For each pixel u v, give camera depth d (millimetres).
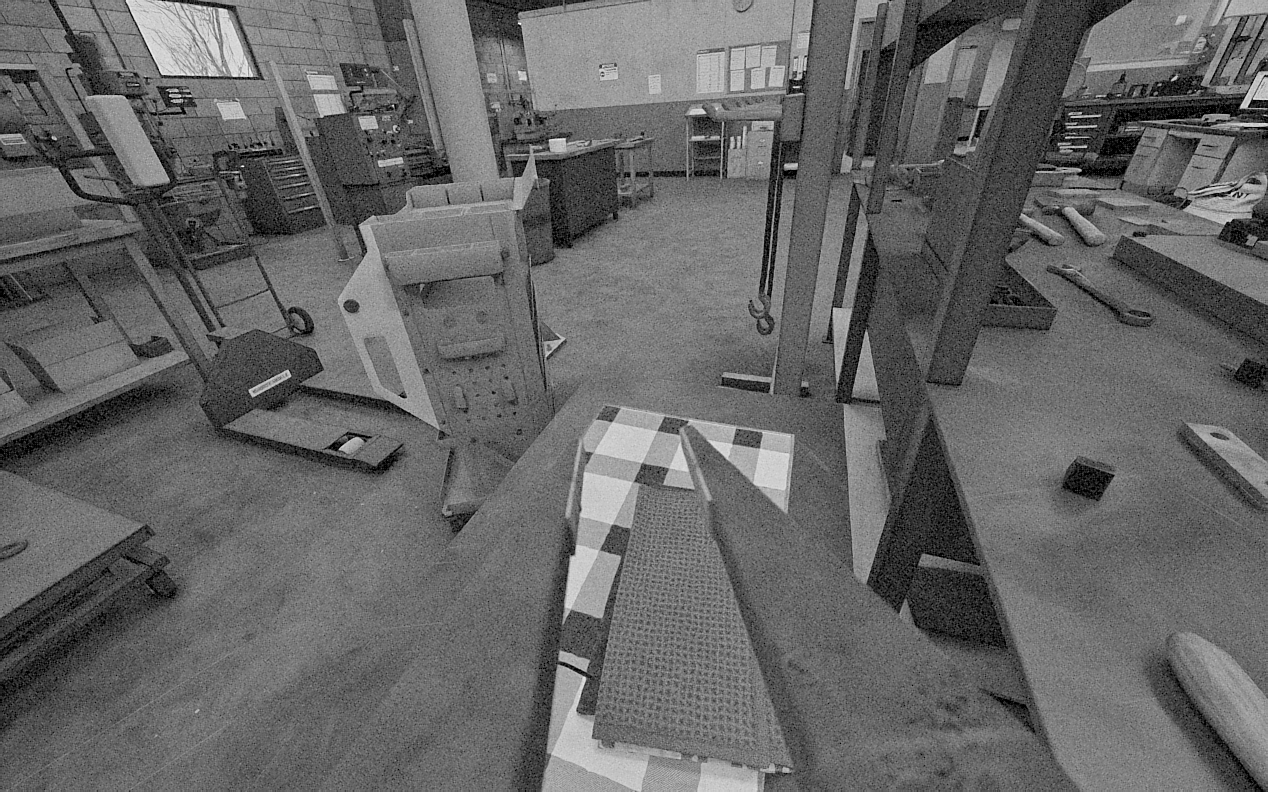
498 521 615
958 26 1141
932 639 970
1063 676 292
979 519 401
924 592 1036
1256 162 3708
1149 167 4581
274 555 1535
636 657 432
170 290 4264
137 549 1381
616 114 8424
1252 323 634
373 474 1856
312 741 408
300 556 1524
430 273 1089
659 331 2844
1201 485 418
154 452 2080
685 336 2762
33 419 2030
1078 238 1057
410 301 1167
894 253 1047
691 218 5489
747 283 3474
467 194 1565
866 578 1100
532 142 6701
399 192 4524
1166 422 494
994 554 370
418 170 4839
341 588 1409
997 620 973
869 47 10353
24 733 1116
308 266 4693
